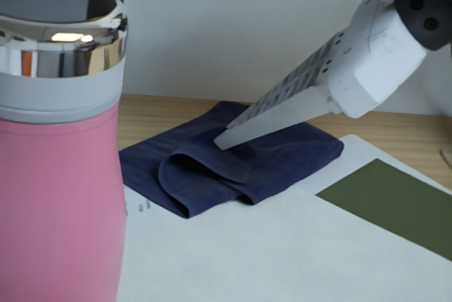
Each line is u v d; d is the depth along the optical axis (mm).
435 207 578
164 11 617
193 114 639
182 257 472
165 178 537
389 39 436
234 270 470
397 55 437
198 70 654
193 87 662
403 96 714
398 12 451
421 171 630
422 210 571
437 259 519
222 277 463
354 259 502
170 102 650
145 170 547
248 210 529
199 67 652
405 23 450
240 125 537
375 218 551
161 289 444
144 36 626
